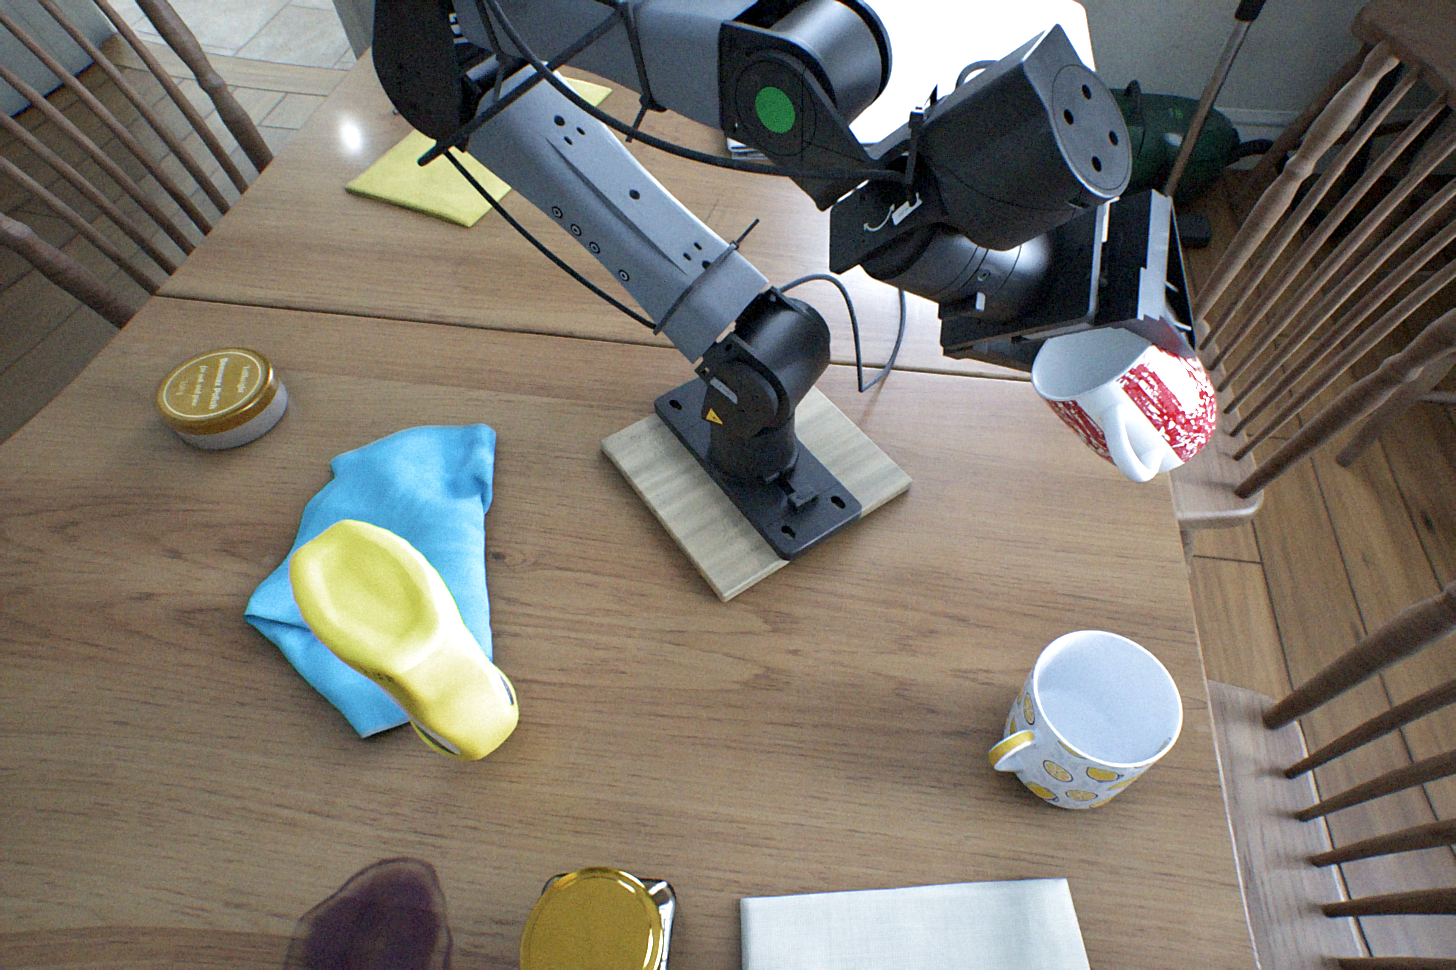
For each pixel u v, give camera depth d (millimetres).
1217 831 507
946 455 681
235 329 767
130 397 717
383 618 381
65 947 478
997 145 350
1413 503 1588
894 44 1052
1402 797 1267
